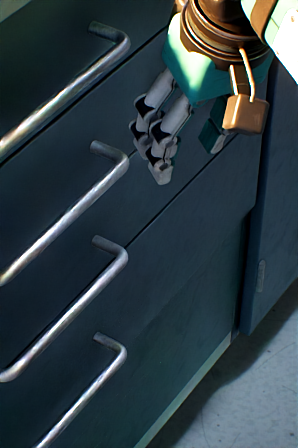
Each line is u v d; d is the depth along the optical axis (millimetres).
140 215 1177
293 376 1728
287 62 750
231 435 1647
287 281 1684
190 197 1269
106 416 1350
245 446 1632
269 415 1674
